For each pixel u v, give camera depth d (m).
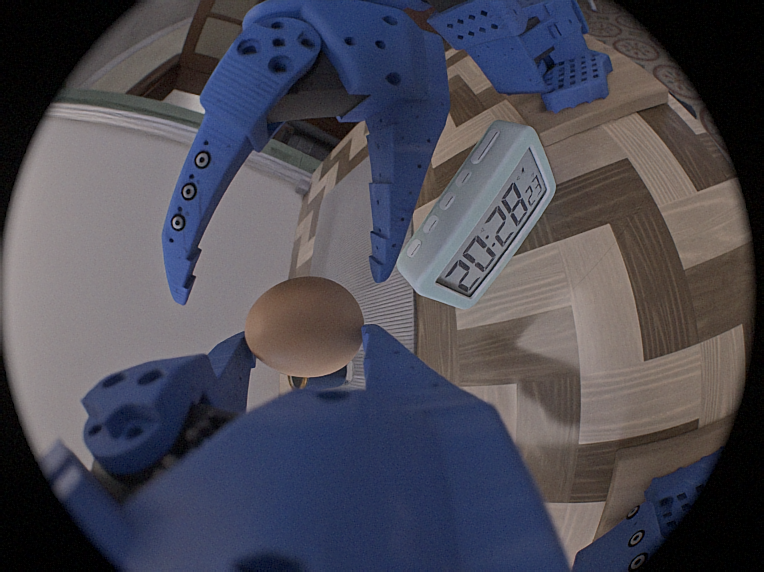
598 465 0.061
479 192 0.093
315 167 0.785
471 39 0.069
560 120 0.097
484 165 0.093
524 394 0.112
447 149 0.200
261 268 0.433
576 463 0.072
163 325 0.278
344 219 0.319
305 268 0.402
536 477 0.086
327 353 0.076
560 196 0.113
